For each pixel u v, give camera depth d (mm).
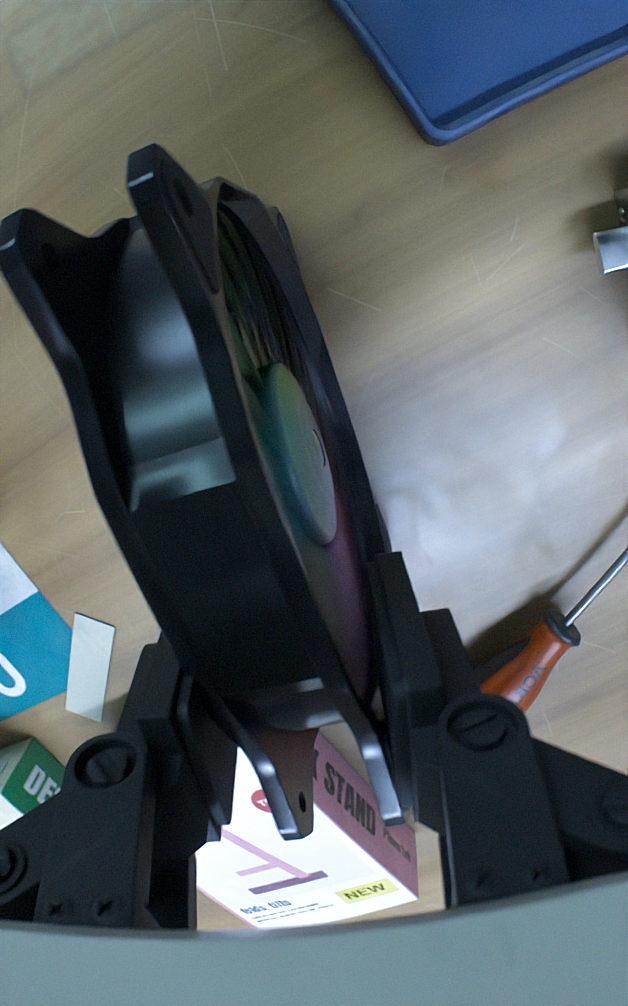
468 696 78
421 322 181
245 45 153
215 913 317
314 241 174
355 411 194
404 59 149
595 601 214
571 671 227
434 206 168
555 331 179
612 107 151
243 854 226
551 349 181
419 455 198
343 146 163
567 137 156
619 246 152
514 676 203
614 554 206
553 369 183
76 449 205
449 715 75
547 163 160
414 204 168
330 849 220
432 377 188
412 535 208
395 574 104
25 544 222
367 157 164
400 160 164
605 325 177
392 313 181
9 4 147
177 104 161
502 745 71
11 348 193
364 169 165
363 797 245
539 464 196
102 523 216
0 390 199
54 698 253
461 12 142
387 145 162
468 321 180
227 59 155
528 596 215
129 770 74
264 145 164
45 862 58
